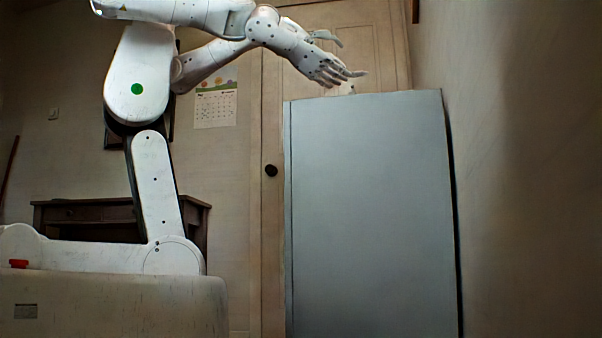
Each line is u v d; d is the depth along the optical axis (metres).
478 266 0.823
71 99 3.159
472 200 0.869
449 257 1.052
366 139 1.155
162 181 1.083
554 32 0.364
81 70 3.197
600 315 0.294
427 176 1.104
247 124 2.821
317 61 1.166
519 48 0.479
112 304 0.815
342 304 1.080
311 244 1.127
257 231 2.648
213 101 2.900
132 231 2.830
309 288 1.104
